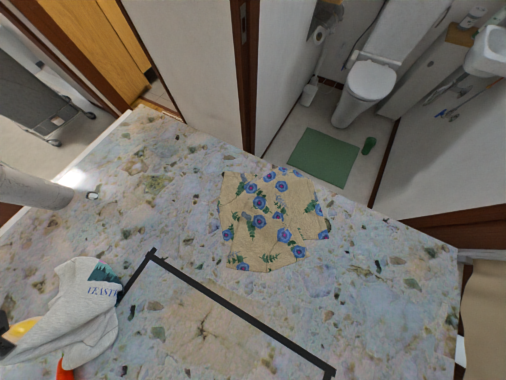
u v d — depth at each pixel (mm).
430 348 339
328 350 340
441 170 795
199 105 718
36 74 1845
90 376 332
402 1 952
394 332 349
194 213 450
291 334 351
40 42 892
